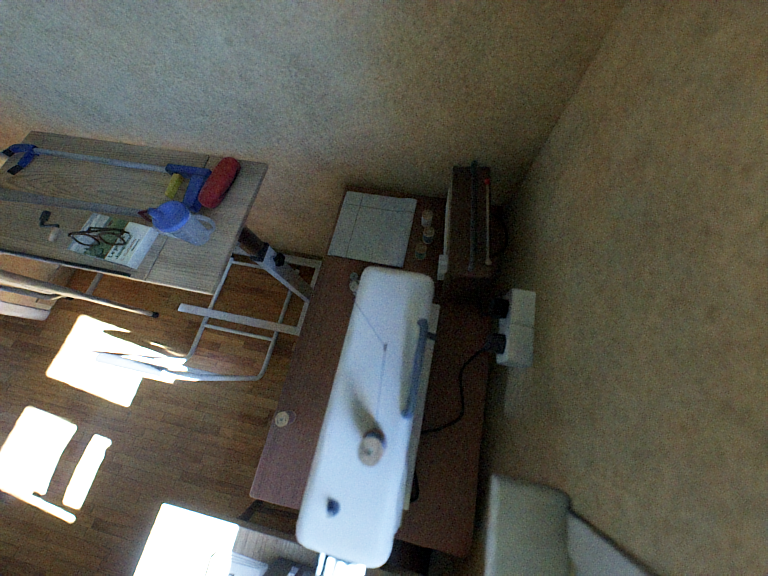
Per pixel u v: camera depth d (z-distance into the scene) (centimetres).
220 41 54.1
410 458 51.9
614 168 33.6
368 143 70.1
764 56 19.3
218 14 49.8
